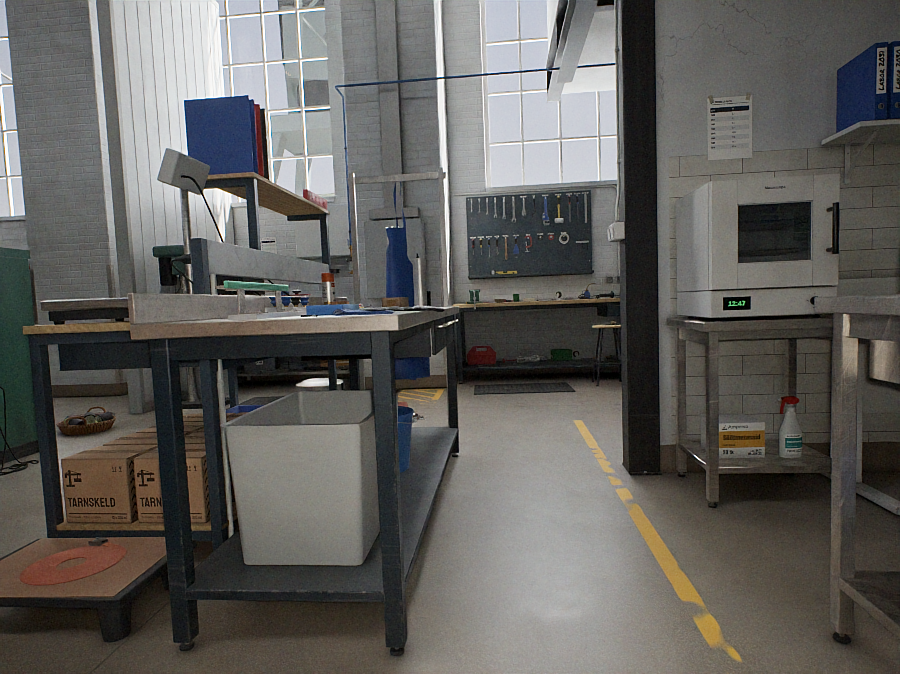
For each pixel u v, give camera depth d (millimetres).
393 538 1444
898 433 2778
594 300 6094
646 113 2758
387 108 5834
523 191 6800
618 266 6763
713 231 2310
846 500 1423
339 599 1472
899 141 2675
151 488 2043
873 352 1363
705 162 2767
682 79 2748
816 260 2280
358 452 1569
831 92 2687
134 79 5316
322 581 1528
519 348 6970
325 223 3340
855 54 2664
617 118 2842
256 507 1614
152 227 5518
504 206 6801
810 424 2816
